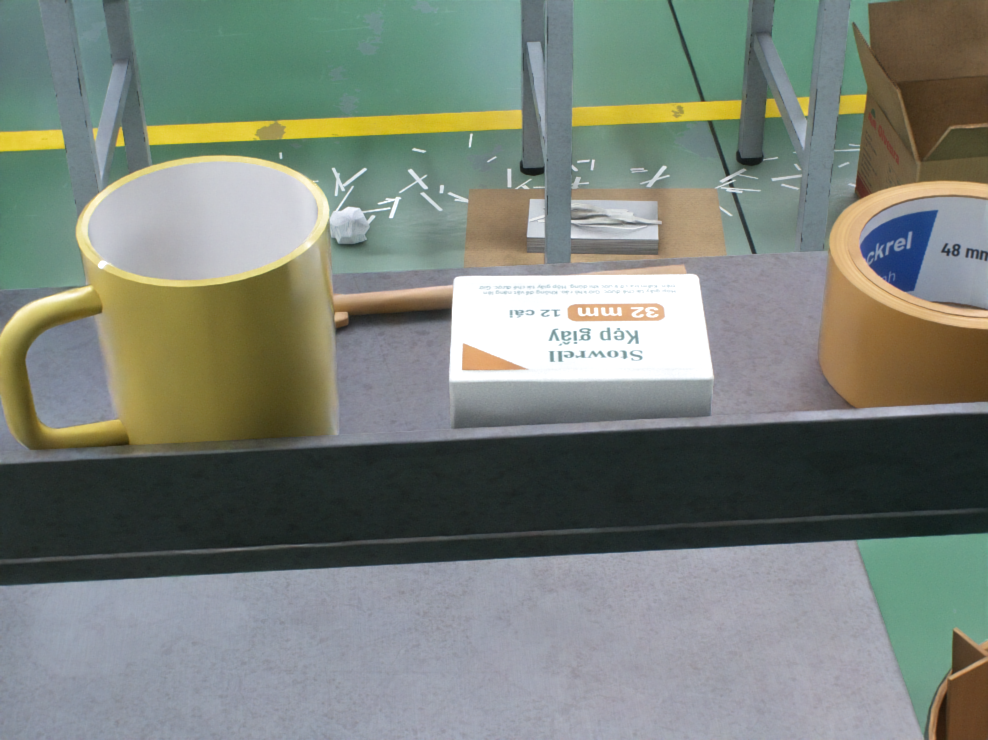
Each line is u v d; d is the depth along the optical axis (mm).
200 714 1033
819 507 583
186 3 3688
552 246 2635
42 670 1064
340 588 1117
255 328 554
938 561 2278
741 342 666
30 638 1086
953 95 2938
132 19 3630
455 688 1046
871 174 2927
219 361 557
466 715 1029
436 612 1098
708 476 572
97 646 1080
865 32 3522
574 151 3157
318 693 1045
